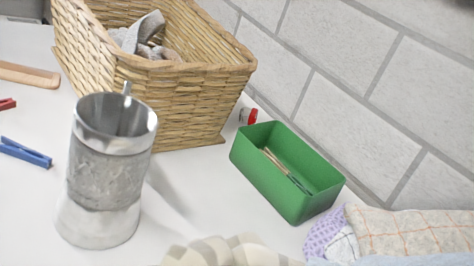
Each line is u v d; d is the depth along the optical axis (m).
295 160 0.709
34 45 0.756
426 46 0.623
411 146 0.654
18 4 1.883
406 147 0.660
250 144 0.625
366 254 0.501
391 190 0.687
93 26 0.535
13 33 0.764
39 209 0.464
